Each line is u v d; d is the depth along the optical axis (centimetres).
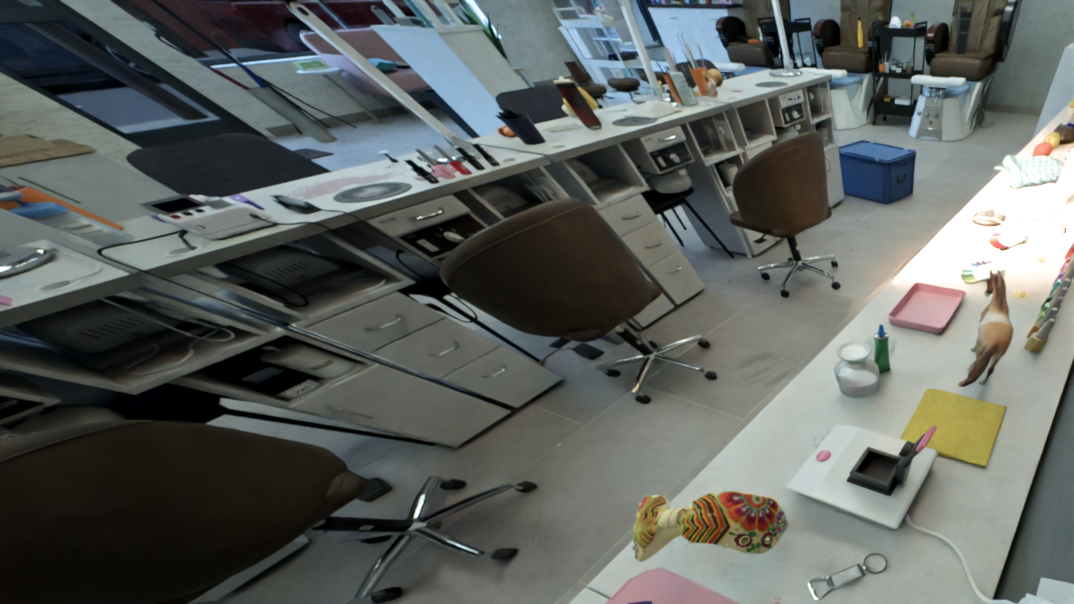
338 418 98.2
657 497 28.7
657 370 152.4
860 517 38.1
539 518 111.4
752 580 36.2
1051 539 32.0
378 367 100.1
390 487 117.5
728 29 377.0
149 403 84.8
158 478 53.7
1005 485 42.8
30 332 70.8
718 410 138.5
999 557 37.6
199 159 97.1
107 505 49.8
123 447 52.0
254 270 86.8
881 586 35.8
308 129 346.3
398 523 94.1
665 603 34.8
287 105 331.6
